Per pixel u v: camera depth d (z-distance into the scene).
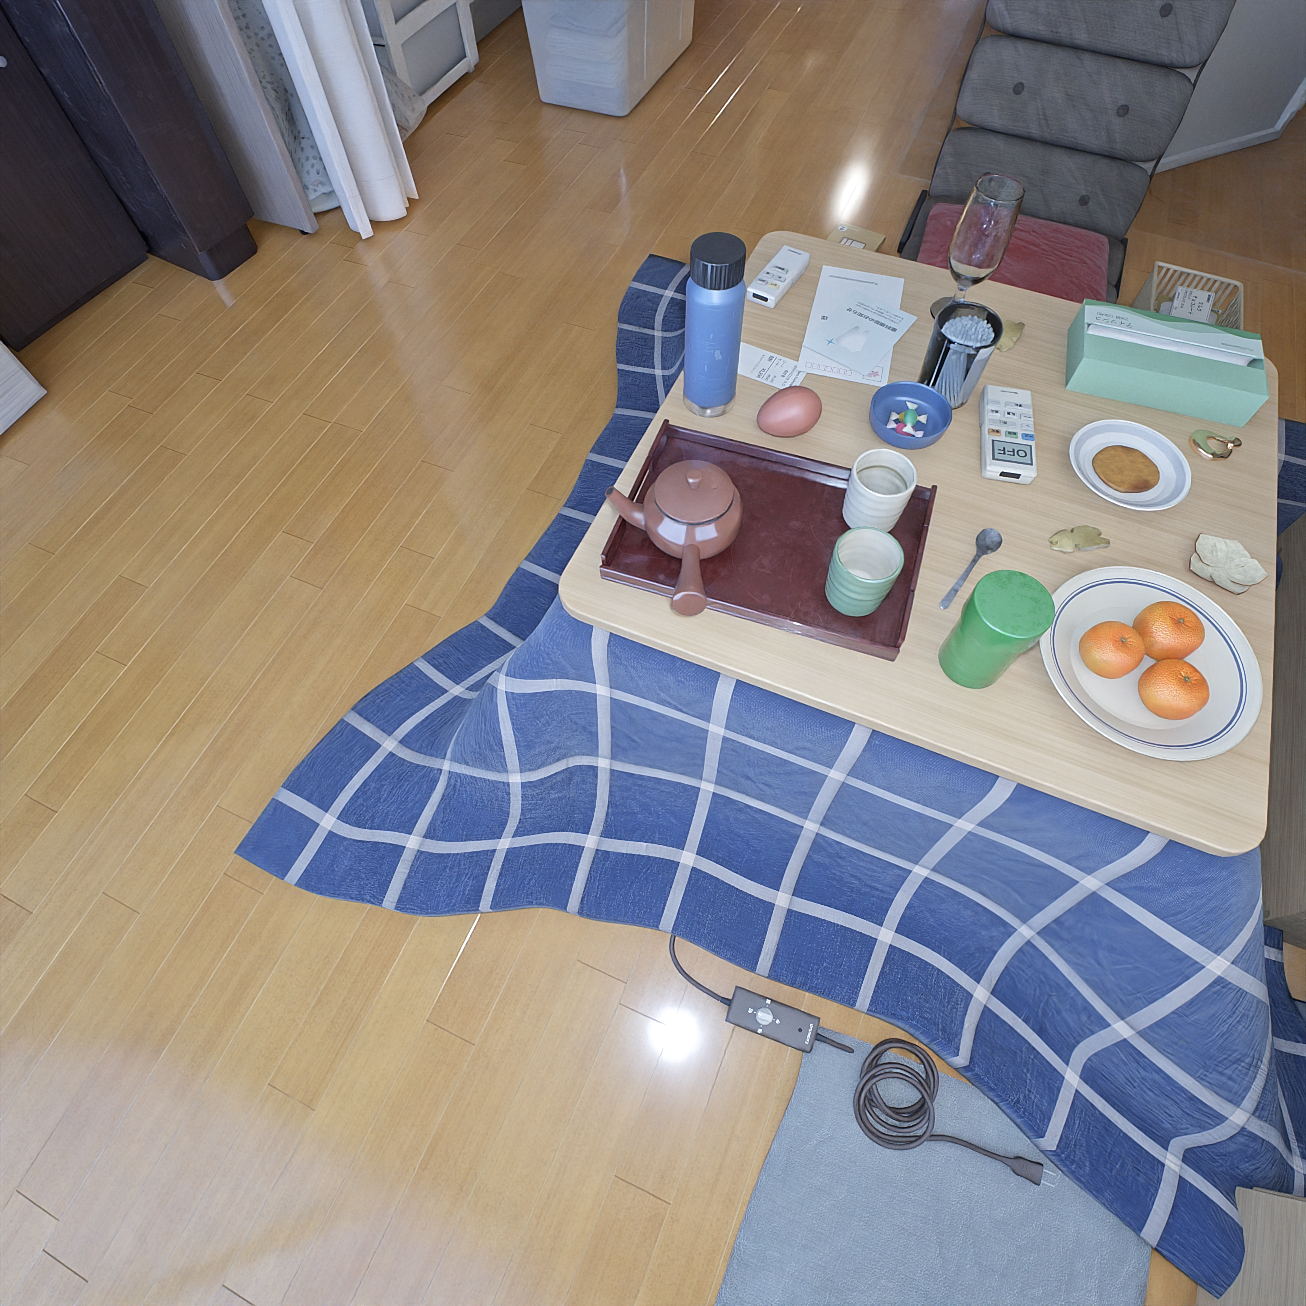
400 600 1.276
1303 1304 0.664
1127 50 1.430
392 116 1.655
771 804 0.970
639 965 0.993
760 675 0.761
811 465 0.872
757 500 0.861
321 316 1.639
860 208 1.797
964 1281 0.816
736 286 0.785
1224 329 0.926
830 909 0.990
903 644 0.775
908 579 0.806
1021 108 1.546
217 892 1.046
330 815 1.065
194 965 1.000
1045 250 1.474
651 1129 0.903
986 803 0.760
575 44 1.914
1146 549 0.828
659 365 1.487
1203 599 0.766
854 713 0.740
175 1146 0.898
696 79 2.119
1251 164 1.890
